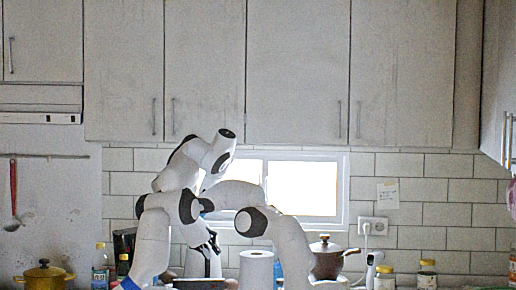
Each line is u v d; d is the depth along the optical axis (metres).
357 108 3.642
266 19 3.628
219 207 3.344
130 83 3.685
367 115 3.643
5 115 3.730
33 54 3.696
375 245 4.013
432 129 3.634
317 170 4.062
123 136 3.708
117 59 3.678
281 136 3.671
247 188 3.279
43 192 4.074
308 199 4.077
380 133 3.647
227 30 3.641
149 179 4.042
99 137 3.714
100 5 3.661
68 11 3.670
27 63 3.701
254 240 4.042
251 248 4.046
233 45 3.646
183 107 3.682
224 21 3.639
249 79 3.656
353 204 4.001
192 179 3.255
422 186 3.976
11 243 4.106
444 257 4.001
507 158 2.999
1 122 3.734
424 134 3.637
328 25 3.617
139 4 3.651
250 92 3.661
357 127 3.614
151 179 4.041
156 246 3.038
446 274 4.008
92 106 3.703
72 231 4.084
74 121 3.712
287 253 3.124
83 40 3.699
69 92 3.728
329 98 3.645
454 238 3.990
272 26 3.630
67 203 4.073
